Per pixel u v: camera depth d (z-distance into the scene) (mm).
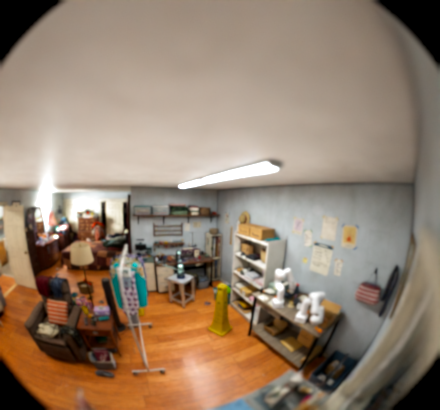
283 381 706
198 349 1904
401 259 903
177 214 3862
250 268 2997
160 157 1062
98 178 1946
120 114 426
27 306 1289
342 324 1388
